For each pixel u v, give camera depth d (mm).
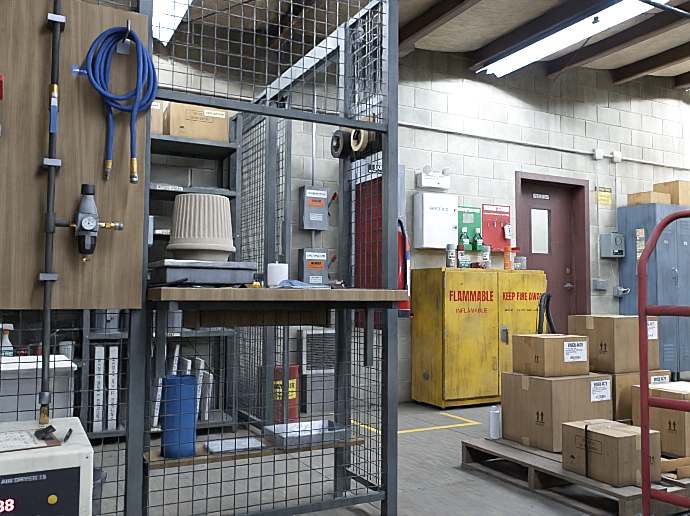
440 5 4559
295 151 4825
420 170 5371
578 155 6278
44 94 1950
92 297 1988
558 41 4921
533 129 6007
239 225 4098
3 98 1897
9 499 1435
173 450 2194
